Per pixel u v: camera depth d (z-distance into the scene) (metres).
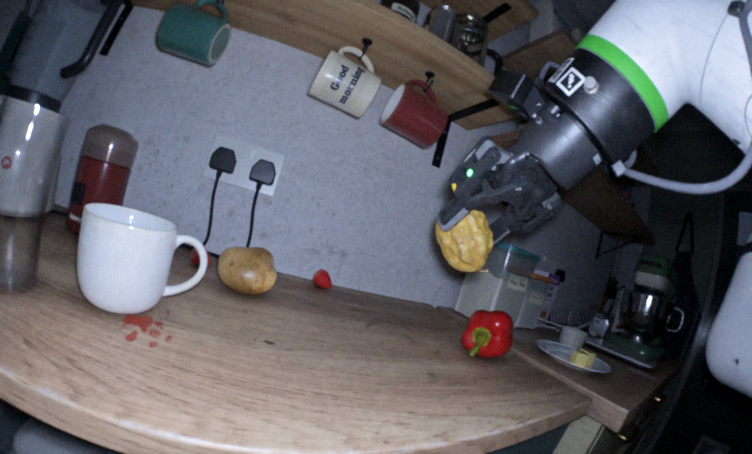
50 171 0.250
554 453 0.303
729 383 0.127
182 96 0.437
